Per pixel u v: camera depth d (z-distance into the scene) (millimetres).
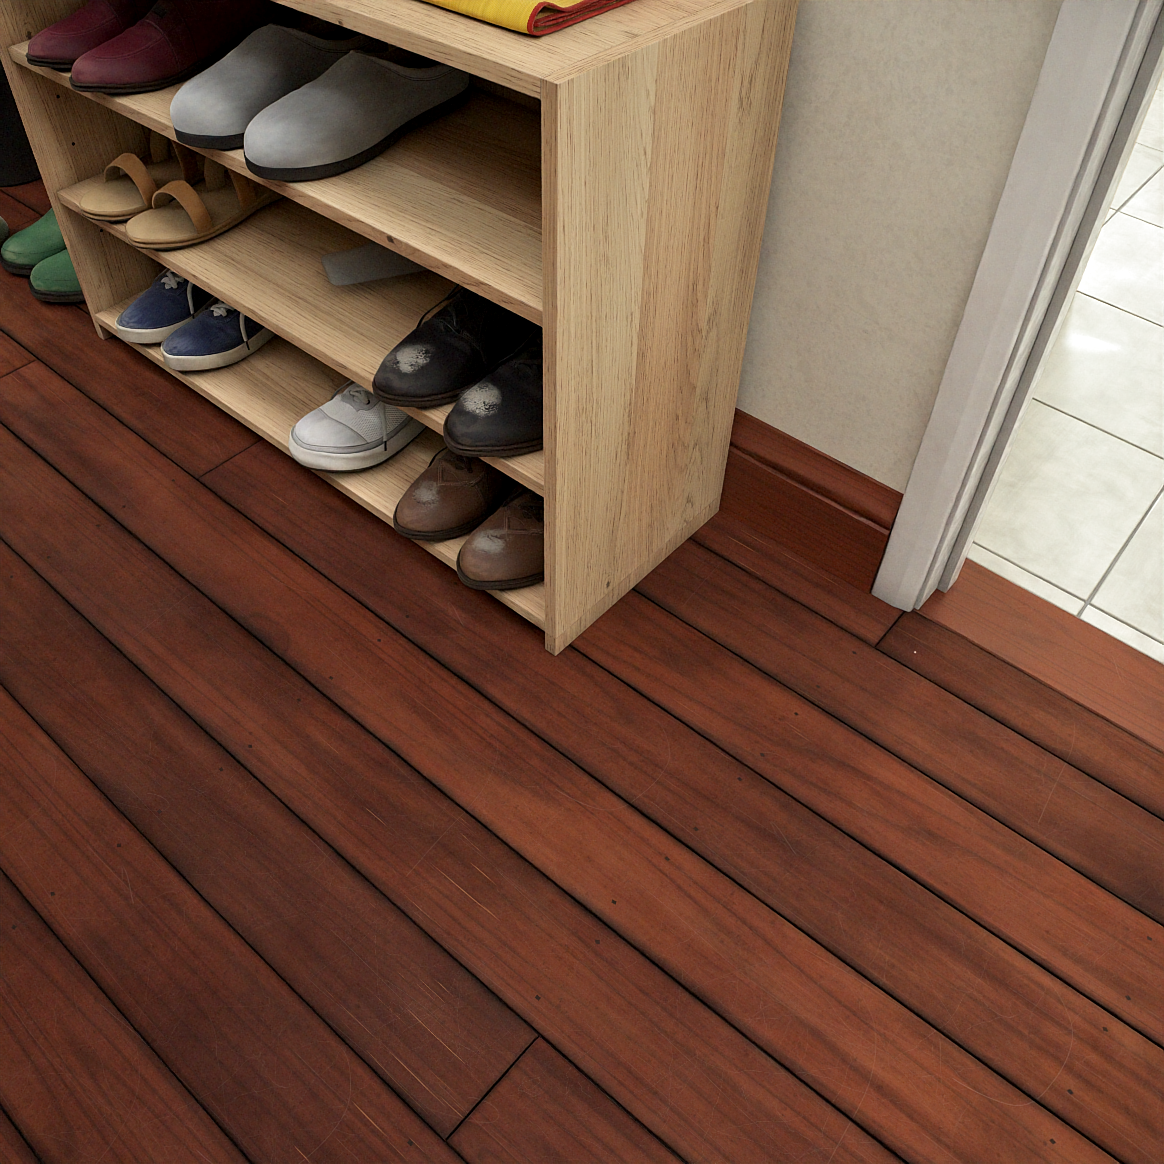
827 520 1196
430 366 1040
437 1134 823
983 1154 813
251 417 1340
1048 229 844
